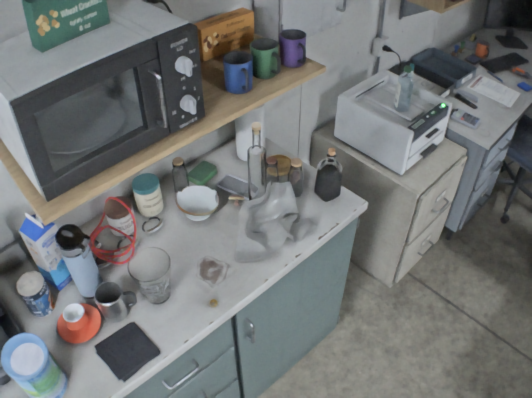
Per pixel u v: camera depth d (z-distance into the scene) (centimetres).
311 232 156.7
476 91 255.8
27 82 90.6
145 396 130.3
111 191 161.2
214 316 133.9
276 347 181.8
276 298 157.9
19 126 87.6
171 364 131.3
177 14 146.0
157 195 157.9
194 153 181.6
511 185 308.9
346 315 239.4
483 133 227.0
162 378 131.8
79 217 156.3
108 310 126.6
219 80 140.7
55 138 113.0
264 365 183.2
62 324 128.8
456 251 268.2
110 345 125.7
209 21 146.2
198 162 182.3
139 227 158.4
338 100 218.2
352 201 167.0
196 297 138.5
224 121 127.1
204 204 163.5
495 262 261.4
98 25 107.7
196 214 155.0
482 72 272.7
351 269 260.6
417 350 223.3
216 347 145.5
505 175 316.4
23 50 101.9
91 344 126.1
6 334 118.9
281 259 148.8
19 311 132.7
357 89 221.0
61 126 116.7
